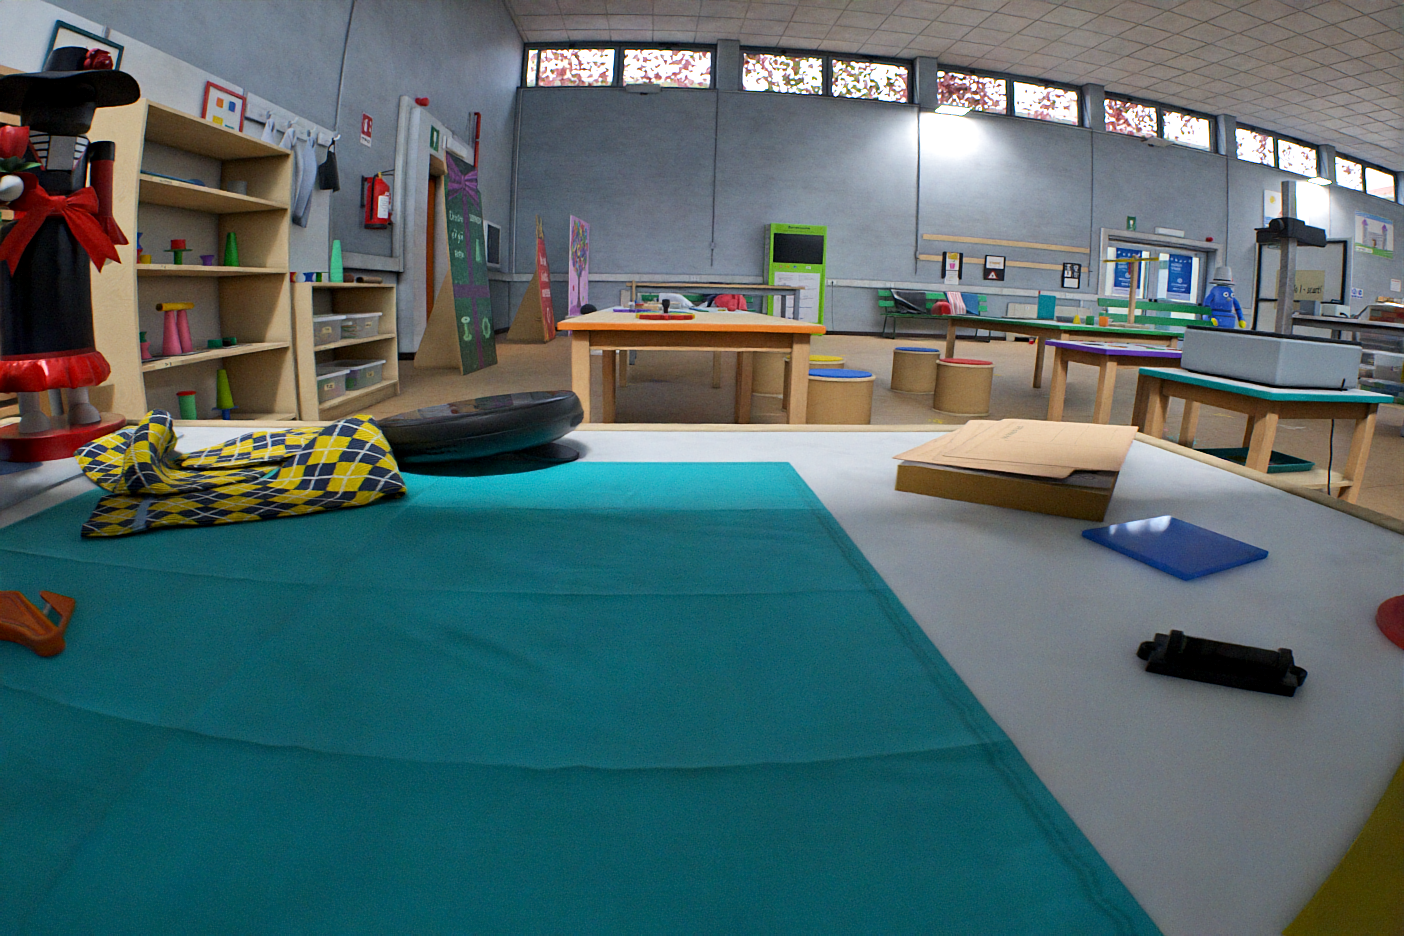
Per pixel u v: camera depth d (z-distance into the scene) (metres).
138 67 1.591
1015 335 10.317
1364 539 0.260
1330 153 10.222
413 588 0.221
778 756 0.139
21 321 0.323
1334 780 0.104
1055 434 0.414
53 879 0.061
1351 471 1.454
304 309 2.480
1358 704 0.132
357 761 0.125
